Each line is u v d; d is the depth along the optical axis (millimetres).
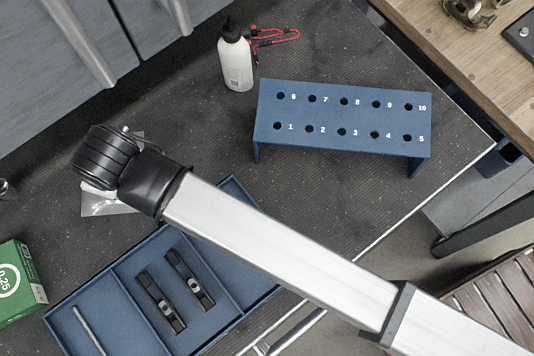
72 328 790
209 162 868
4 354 785
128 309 795
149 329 785
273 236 615
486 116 1043
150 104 905
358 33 934
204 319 787
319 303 625
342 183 849
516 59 907
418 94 772
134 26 401
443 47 919
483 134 866
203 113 896
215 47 935
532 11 917
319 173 855
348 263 620
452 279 1673
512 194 1548
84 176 611
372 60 916
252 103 898
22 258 791
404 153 745
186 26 379
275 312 790
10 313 759
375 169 854
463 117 877
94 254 827
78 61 391
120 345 779
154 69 926
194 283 801
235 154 871
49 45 358
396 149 747
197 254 800
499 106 881
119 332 785
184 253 819
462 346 607
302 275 609
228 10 958
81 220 845
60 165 876
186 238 809
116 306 797
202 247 820
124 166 625
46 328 795
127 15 386
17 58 348
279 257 611
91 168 604
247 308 789
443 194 1555
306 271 611
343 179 851
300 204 840
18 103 384
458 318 613
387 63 913
